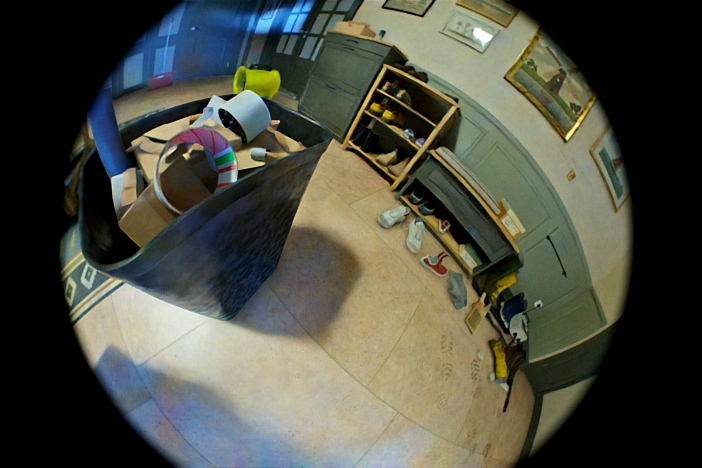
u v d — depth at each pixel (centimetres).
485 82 67.0
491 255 91.7
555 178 61.3
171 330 30.8
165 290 11.1
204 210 11.1
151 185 9.7
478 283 106.5
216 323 40.1
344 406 39.8
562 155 50.1
